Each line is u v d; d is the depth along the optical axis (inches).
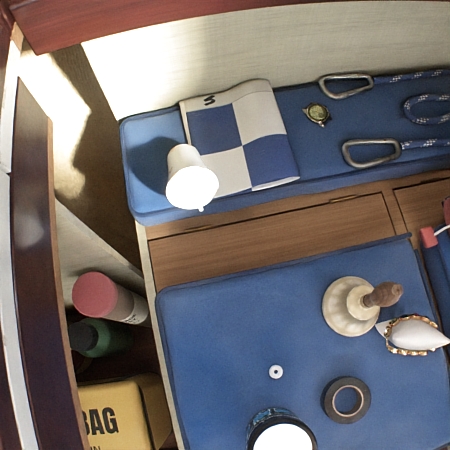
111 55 18.58
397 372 18.50
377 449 17.21
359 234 23.85
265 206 24.53
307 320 19.54
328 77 23.66
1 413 6.66
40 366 9.09
